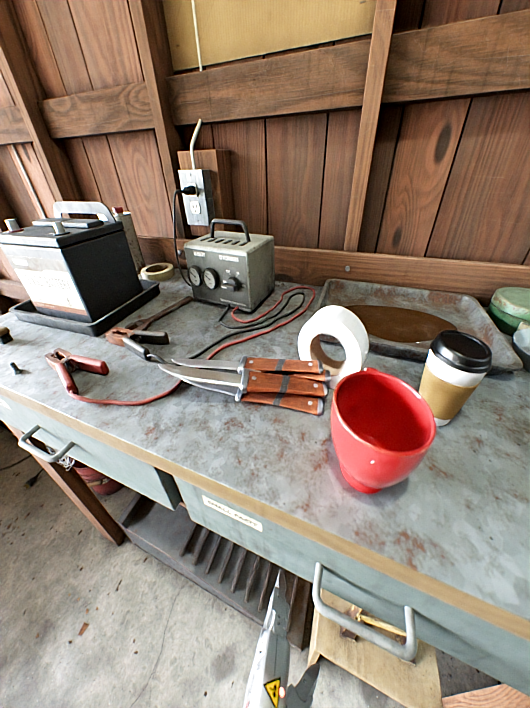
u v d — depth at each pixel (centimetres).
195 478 30.9
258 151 69.9
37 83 83.1
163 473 37.8
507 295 50.8
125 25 67.1
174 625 85.3
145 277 77.7
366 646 61.0
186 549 88.9
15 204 120.4
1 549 104.1
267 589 87.3
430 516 25.0
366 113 51.3
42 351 50.1
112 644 82.3
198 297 64.3
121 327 56.7
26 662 79.9
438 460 29.6
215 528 38.9
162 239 84.1
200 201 69.7
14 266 54.9
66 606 89.8
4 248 52.9
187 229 83.2
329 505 26.1
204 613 87.3
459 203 59.4
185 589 92.4
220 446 32.0
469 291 58.2
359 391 28.9
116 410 37.3
